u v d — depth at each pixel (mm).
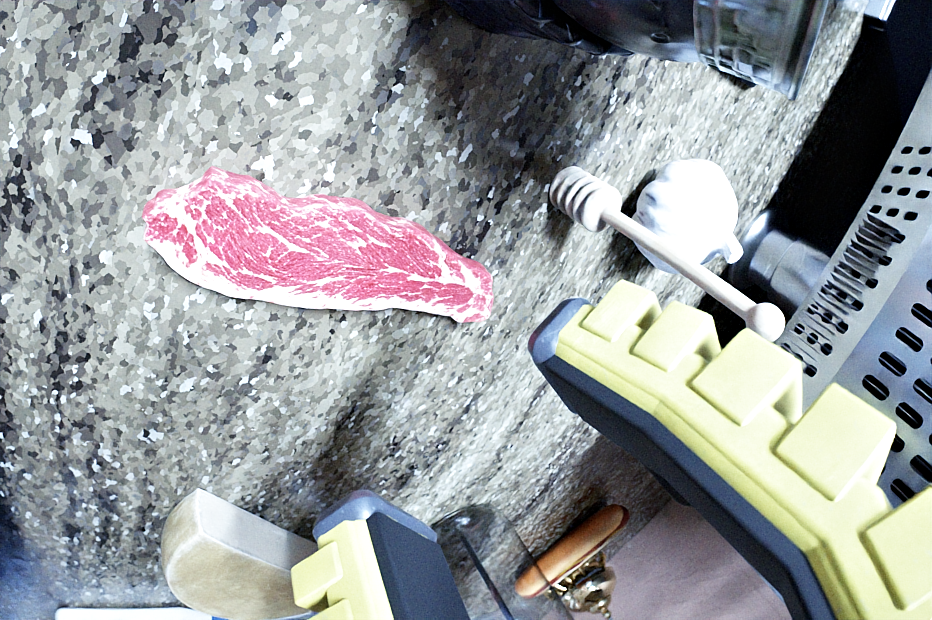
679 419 55
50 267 124
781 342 261
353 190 164
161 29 108
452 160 175
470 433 278
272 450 213
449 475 294
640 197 219
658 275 280
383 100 151
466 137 172
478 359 243
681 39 87
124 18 101
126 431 169
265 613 244
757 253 303
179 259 137
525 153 188
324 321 188
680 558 584
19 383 135
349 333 197
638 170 223
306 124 143
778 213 302
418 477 280
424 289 190
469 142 174
